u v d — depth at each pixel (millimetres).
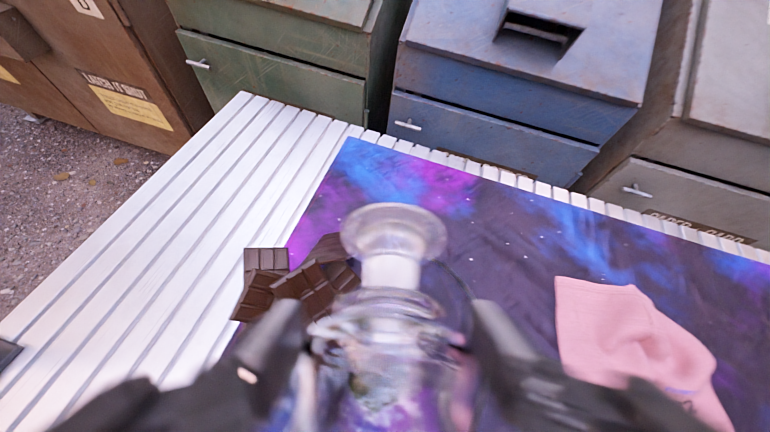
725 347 558
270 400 82
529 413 52
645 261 644
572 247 641
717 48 682
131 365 433
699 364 499
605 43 687
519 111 781
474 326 106
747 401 509
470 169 734
